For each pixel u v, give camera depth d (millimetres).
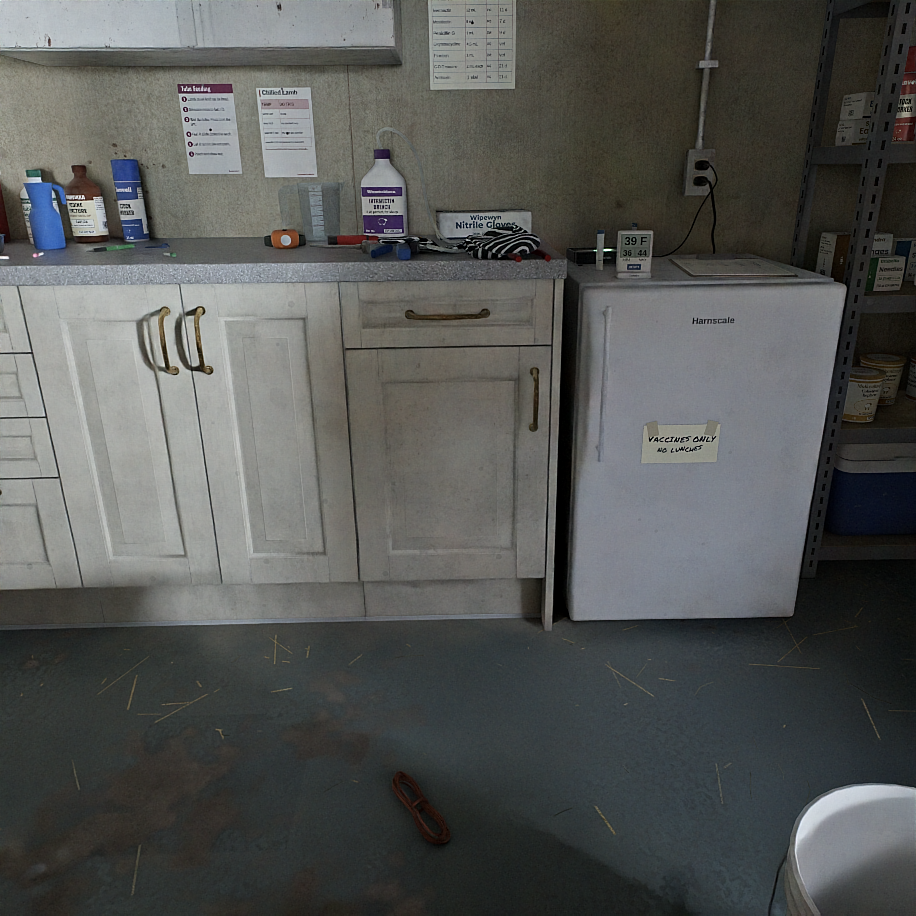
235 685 1729
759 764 1485
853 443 1994
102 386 1670
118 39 1682
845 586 2096
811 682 1715
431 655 1823
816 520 2068
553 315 1634
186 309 1613
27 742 1570
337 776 1468
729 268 1782
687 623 1937
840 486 2114
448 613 1963
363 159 2056
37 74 1973
